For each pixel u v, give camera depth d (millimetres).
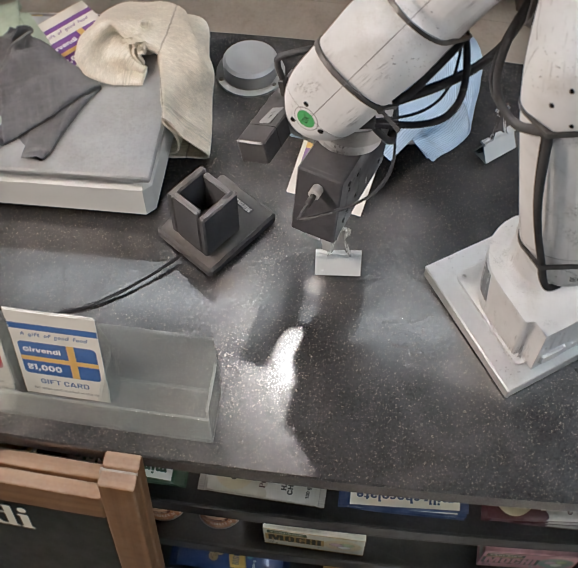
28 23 1174
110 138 1073
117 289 1076
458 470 964
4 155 1062
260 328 1051
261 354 1034
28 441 987
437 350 1037
